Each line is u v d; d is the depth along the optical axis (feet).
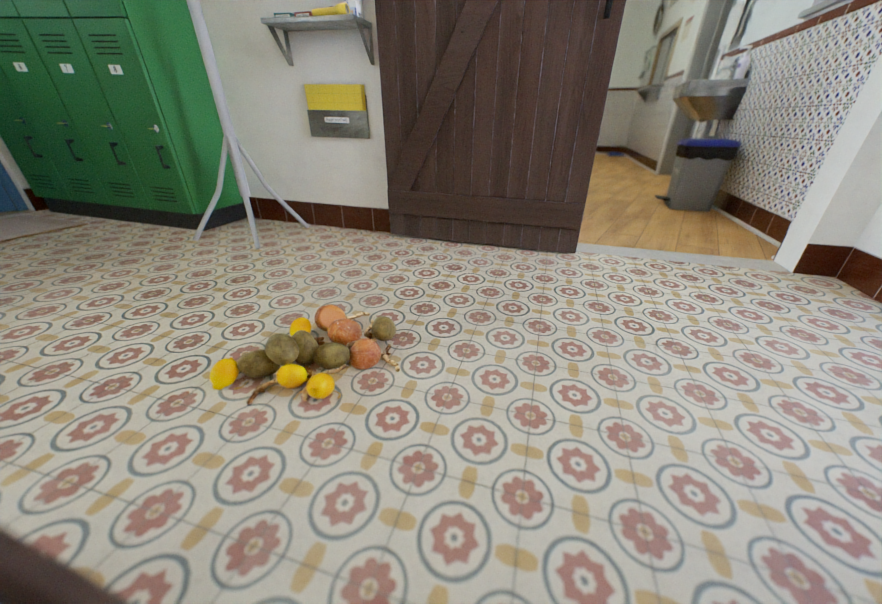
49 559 0.952
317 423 2.536
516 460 2.281
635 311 4.066
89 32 5.327
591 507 2.016
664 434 2.488
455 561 1.765
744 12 8.758
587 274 5.014
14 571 0.882
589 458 2.303
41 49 5.694
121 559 1.780
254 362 2.839
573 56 4.559
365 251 5.745
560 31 4.487
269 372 2.910
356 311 3.986
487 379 2.980
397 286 4.583
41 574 0.927
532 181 5.360
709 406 2.738
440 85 5.092
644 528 1.921
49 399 2.739
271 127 6.452
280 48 5.551
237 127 6.649
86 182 6.726
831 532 1.940
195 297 4.237
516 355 3.285
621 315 3.979
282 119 6.323
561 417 2.613
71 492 2.086
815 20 6.286
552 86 4.761
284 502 2.023
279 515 1.959
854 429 2.573
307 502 2.023
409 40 5.002
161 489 2.094
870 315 4.053
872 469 2.290
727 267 5.305
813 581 1.738
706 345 3.473
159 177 6.180
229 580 1.695
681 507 2.029
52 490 2.099
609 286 4.663
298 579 1.696
